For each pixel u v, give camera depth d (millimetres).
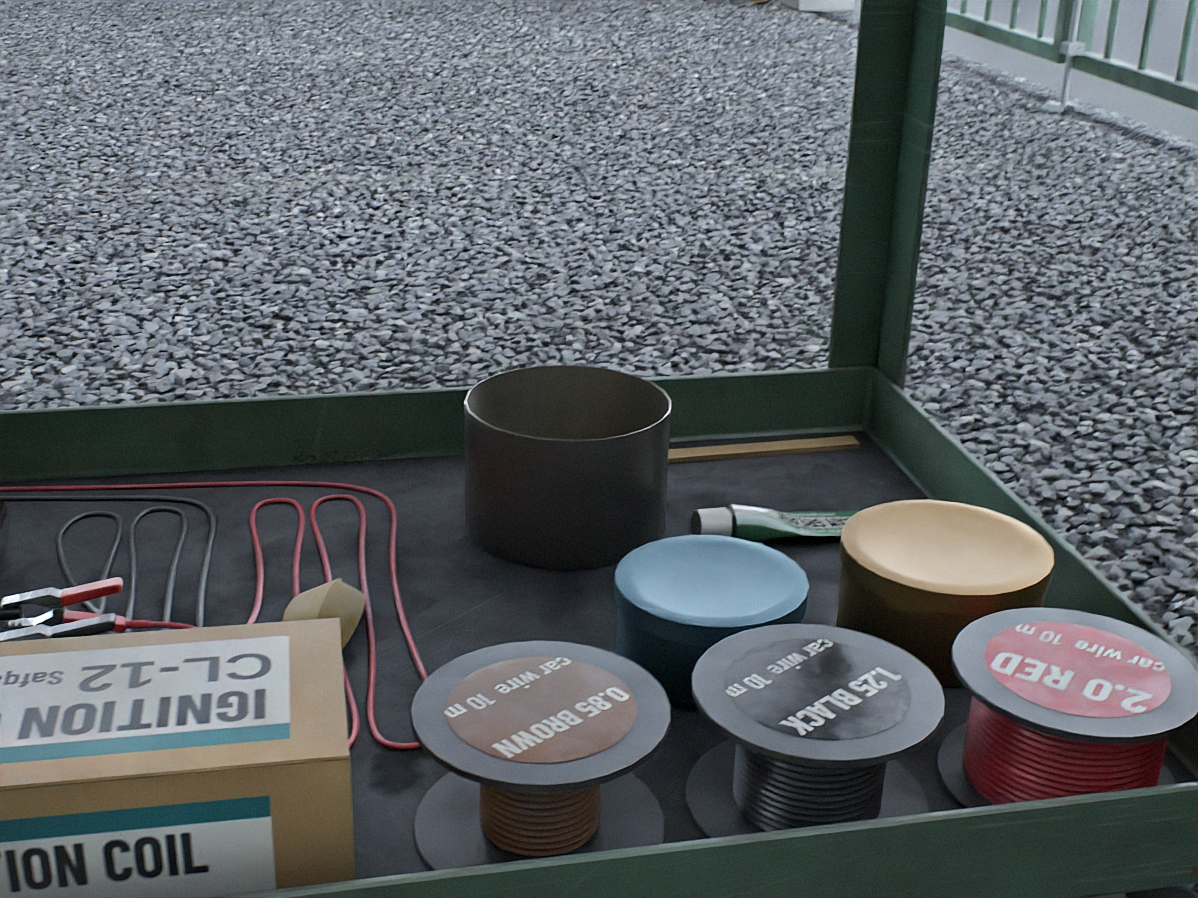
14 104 2561
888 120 849
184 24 3483
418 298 1659
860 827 498
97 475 826
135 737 469
